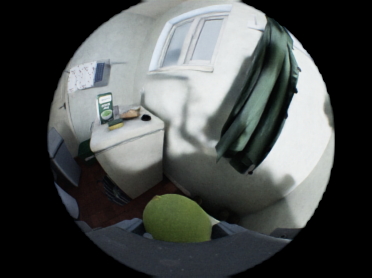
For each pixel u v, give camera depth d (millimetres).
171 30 369
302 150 137
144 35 454
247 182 392
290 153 196
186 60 496
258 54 89
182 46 460
